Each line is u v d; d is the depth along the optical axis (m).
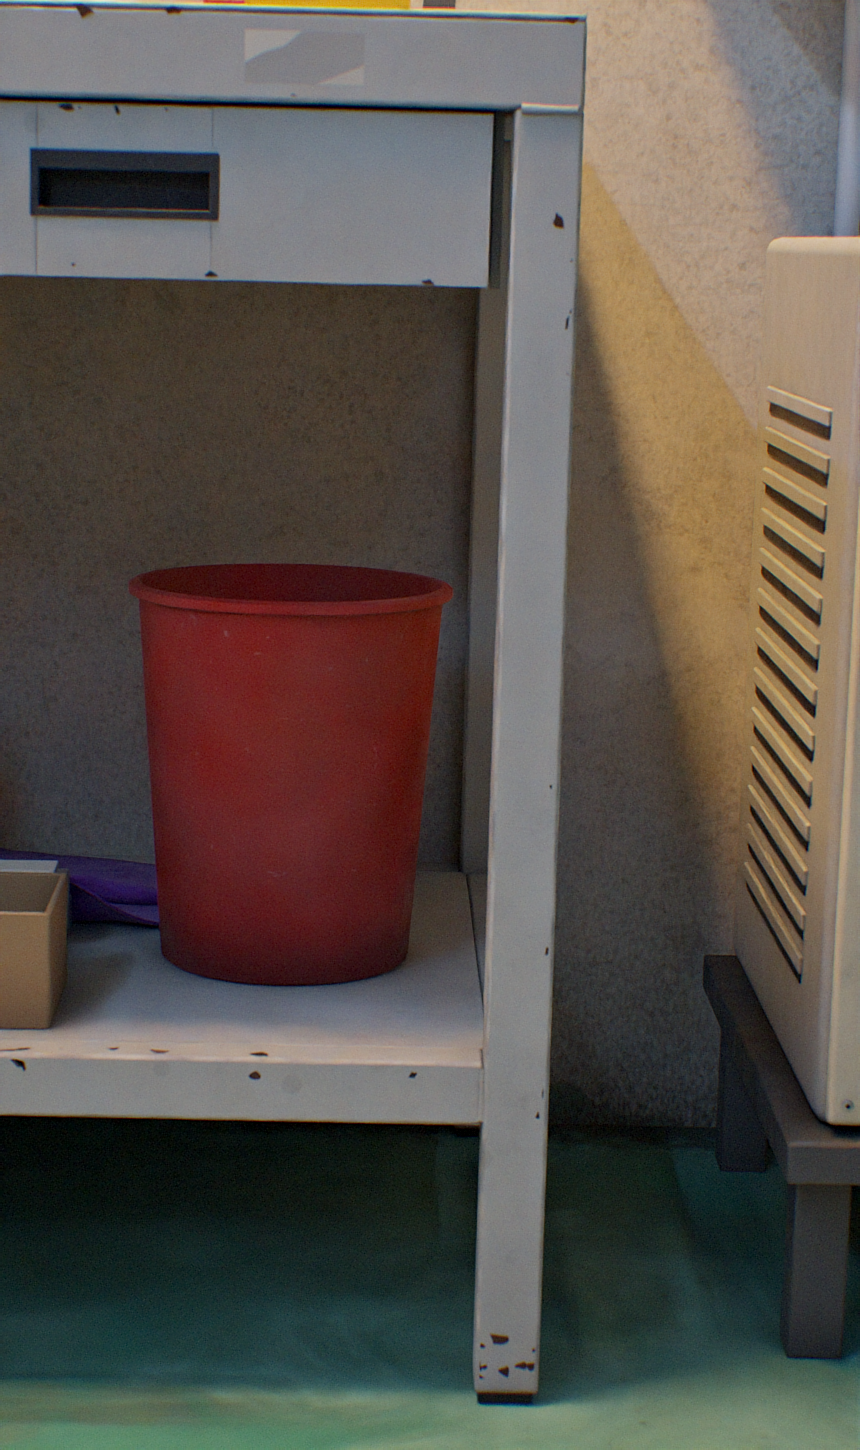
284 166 1.560
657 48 2.082
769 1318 1.842
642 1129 2.227
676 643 2.165
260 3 1.617
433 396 2.127
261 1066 1.654
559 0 2.075
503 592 1.600
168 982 1.816
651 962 2.212
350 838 1.798
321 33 1.541
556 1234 1.987
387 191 1.563
